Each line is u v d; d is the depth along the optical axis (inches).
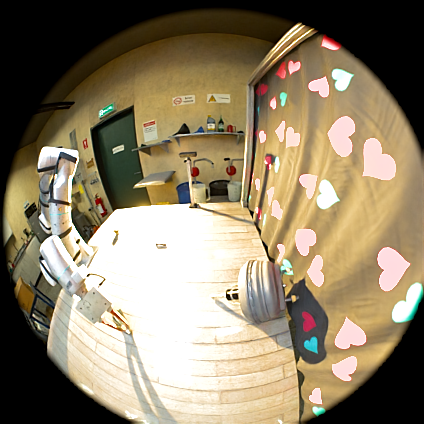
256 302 9.84
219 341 11.09
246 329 12.32
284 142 13.95
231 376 6.79
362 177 4.28
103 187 60.43
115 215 34.84
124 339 8.79
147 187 67.01
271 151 18.75
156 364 7.17
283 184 16.58
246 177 33.13
